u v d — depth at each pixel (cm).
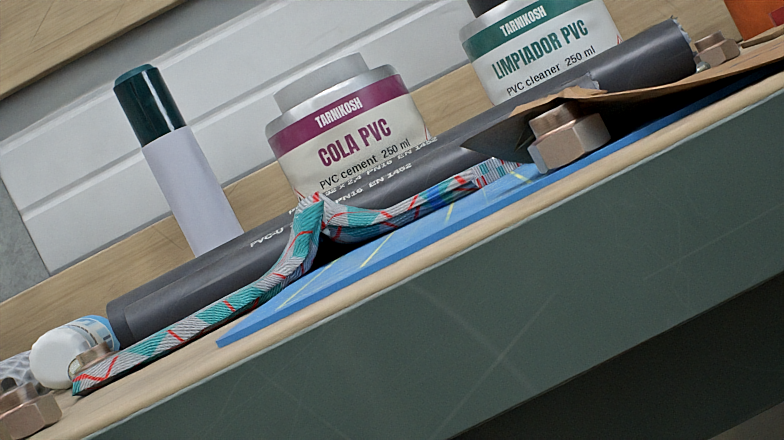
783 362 37.1
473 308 33.6
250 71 100.0
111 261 98.4
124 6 98.0
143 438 34.0
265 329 36.1
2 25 98.5
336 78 83.6
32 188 101.1
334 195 71.3
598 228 33.4
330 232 56.8
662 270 33.3
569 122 36.9
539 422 37.4
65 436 34.5
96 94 100.7
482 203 40.3
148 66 83.7
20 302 98.8
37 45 98.4
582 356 33.5
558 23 82.8
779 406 99.4
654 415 37.3
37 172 101.0
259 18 99.9
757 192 33.2
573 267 33.4
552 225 33.4
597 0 84.8
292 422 33.9
